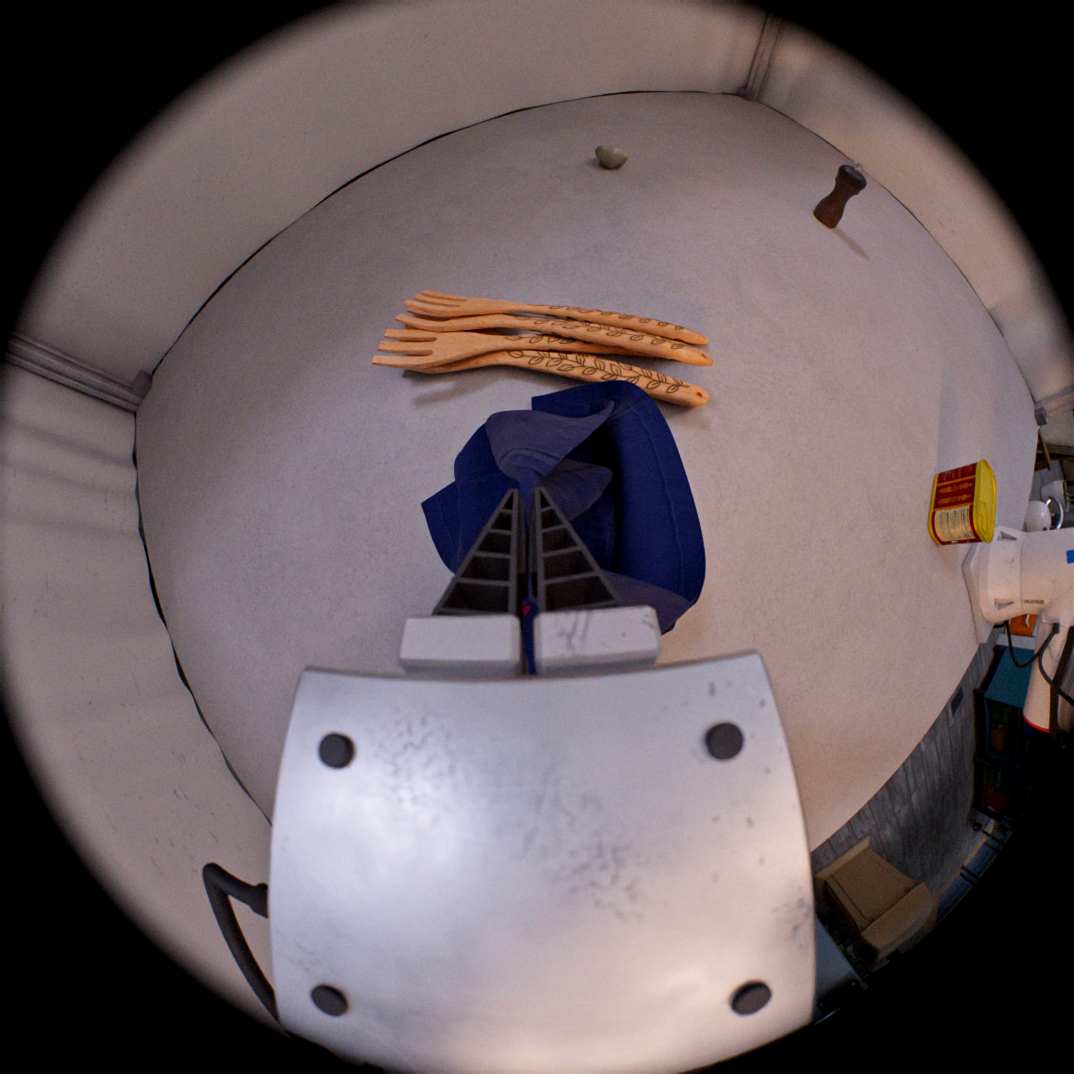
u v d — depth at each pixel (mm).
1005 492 235
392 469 301
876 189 305
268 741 287
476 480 269
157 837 117
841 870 789
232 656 299
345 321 324
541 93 334
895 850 794
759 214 306
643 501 223
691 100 355
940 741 873
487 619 68
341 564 297
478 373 304
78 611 169
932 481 258
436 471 298
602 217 316
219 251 312
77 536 196
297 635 295
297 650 293
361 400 311
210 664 301
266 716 290
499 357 284
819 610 262
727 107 349
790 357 285
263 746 287
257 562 305
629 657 62
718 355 290
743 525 275
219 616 305
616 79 324
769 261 297
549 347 278
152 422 354
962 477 205
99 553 233
